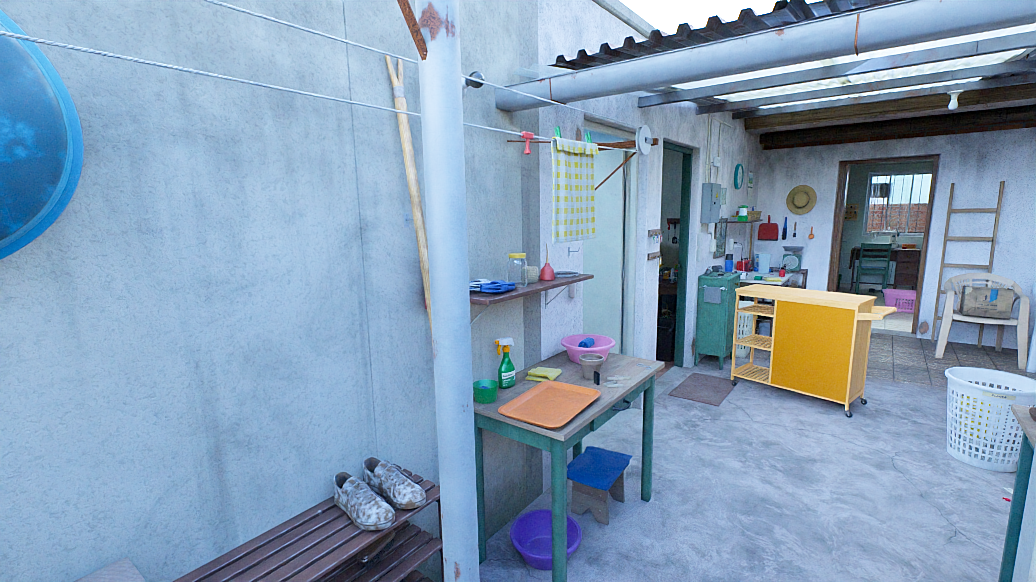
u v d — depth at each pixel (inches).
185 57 44.23
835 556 82.41
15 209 32.18
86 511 41.52
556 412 71.87
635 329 140.16
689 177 167.50
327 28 54.75
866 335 139.48
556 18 90.28
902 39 48.49
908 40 48.82
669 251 276.44
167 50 43.12
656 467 111.05
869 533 88.02
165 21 42.83
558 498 68.86
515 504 93.89
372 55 59.68
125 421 43.08
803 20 60.78
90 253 40.17
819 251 231.80
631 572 79.37
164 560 46.55
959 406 110.79
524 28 82.97
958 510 94.31
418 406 71.08
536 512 88.71
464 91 72.12
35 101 32.08
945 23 45.56
